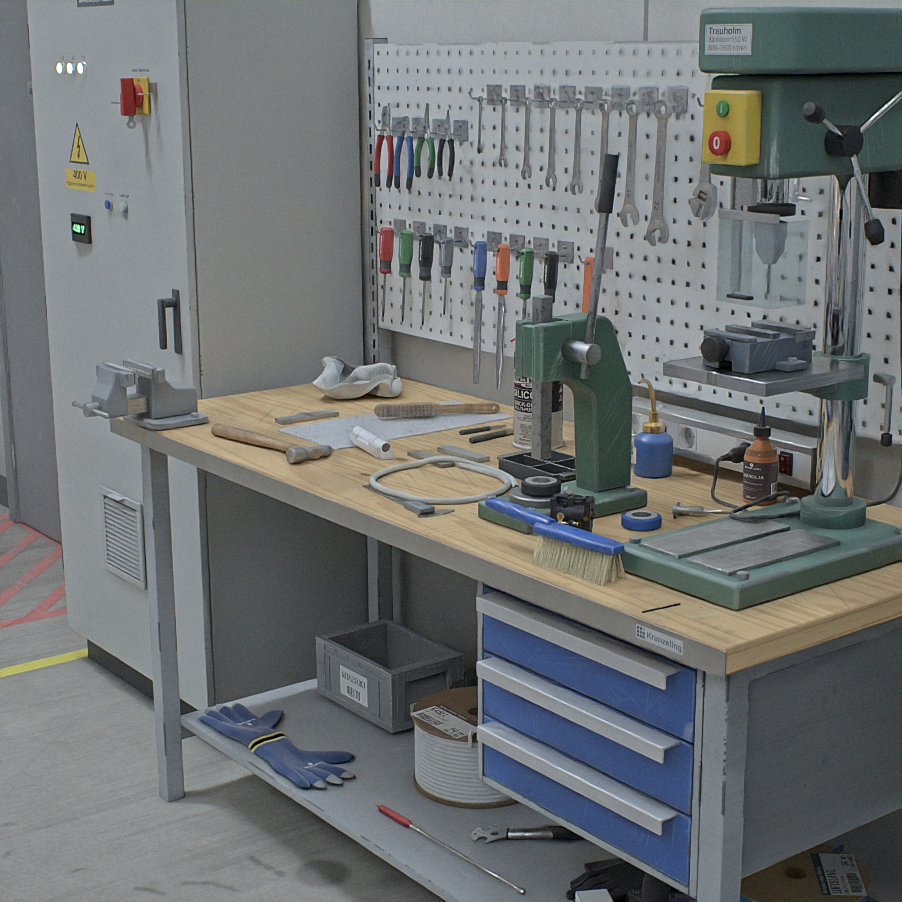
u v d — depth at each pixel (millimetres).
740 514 2563
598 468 2719
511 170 3356
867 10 2223
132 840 3509
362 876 3349
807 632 2203
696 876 2293
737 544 2409
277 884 3319
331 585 4049
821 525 2486
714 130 2233
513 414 3457
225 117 3626
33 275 5445
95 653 4525
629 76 3040
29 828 3566
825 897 2681
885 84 2309
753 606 2263
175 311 3712
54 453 5530
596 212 3170
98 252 3999
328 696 3731
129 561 4110
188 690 3967
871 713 2473
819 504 2505
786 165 2215
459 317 3574
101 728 4091
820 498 2501
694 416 2974
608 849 2441
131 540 4078
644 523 2610
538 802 2564
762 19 2149
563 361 2617
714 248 2934
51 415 5501
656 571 2352
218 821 3593
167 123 3616
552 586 2370
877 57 2250
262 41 3646
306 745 3503
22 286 5534
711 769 2232
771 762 2347
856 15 2207
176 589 3935
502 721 2609
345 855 3437
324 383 3608
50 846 3484
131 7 3670
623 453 2748
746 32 2166
